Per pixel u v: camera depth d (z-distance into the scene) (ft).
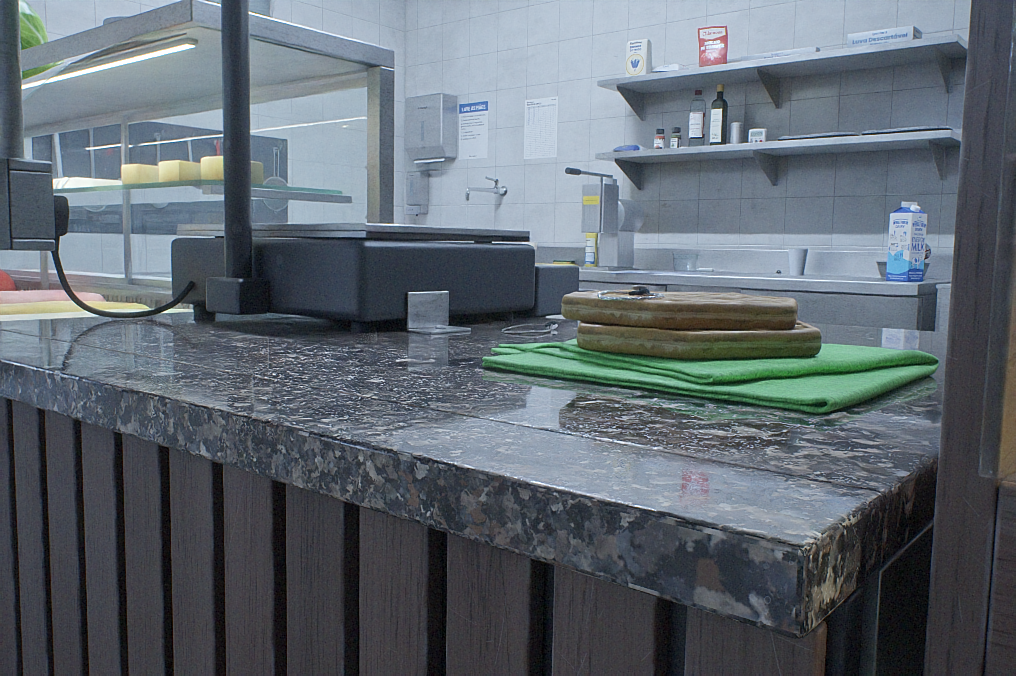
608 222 11.960
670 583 0.930
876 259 11.097
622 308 1.958
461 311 3.068
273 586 1.577
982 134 0.887
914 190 10.817
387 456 1.205
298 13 14.397
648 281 10.857
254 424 1.404
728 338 1.846
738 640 0.991
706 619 1.015
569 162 14.106
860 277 10.795
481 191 14.546
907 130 10.128
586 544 0.998
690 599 0.916
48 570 2.227
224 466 1.646
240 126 2.914
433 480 1.150
